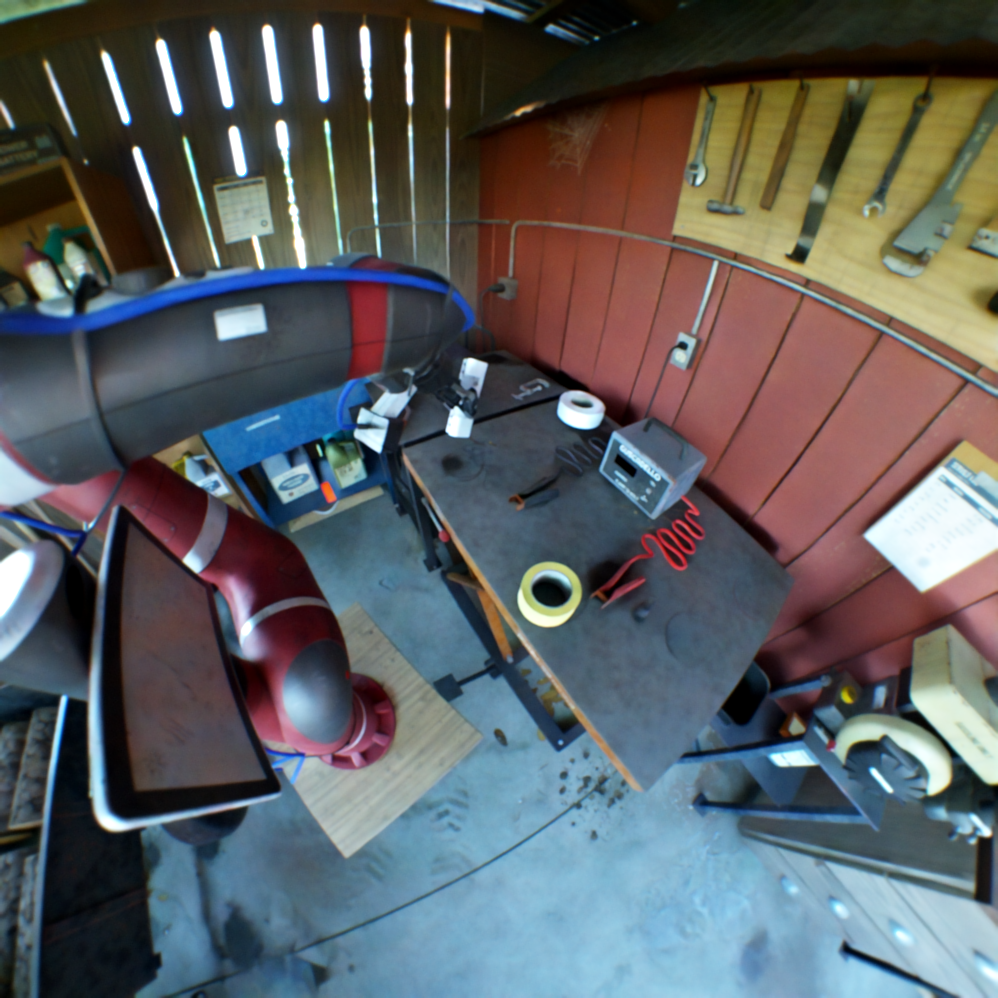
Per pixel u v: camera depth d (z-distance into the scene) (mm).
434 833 709
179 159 491
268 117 558
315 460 1730
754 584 601
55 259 371
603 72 476
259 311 115
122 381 75
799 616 688
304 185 822
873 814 233
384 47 533
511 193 1059
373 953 380
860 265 304
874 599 462
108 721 70
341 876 551
